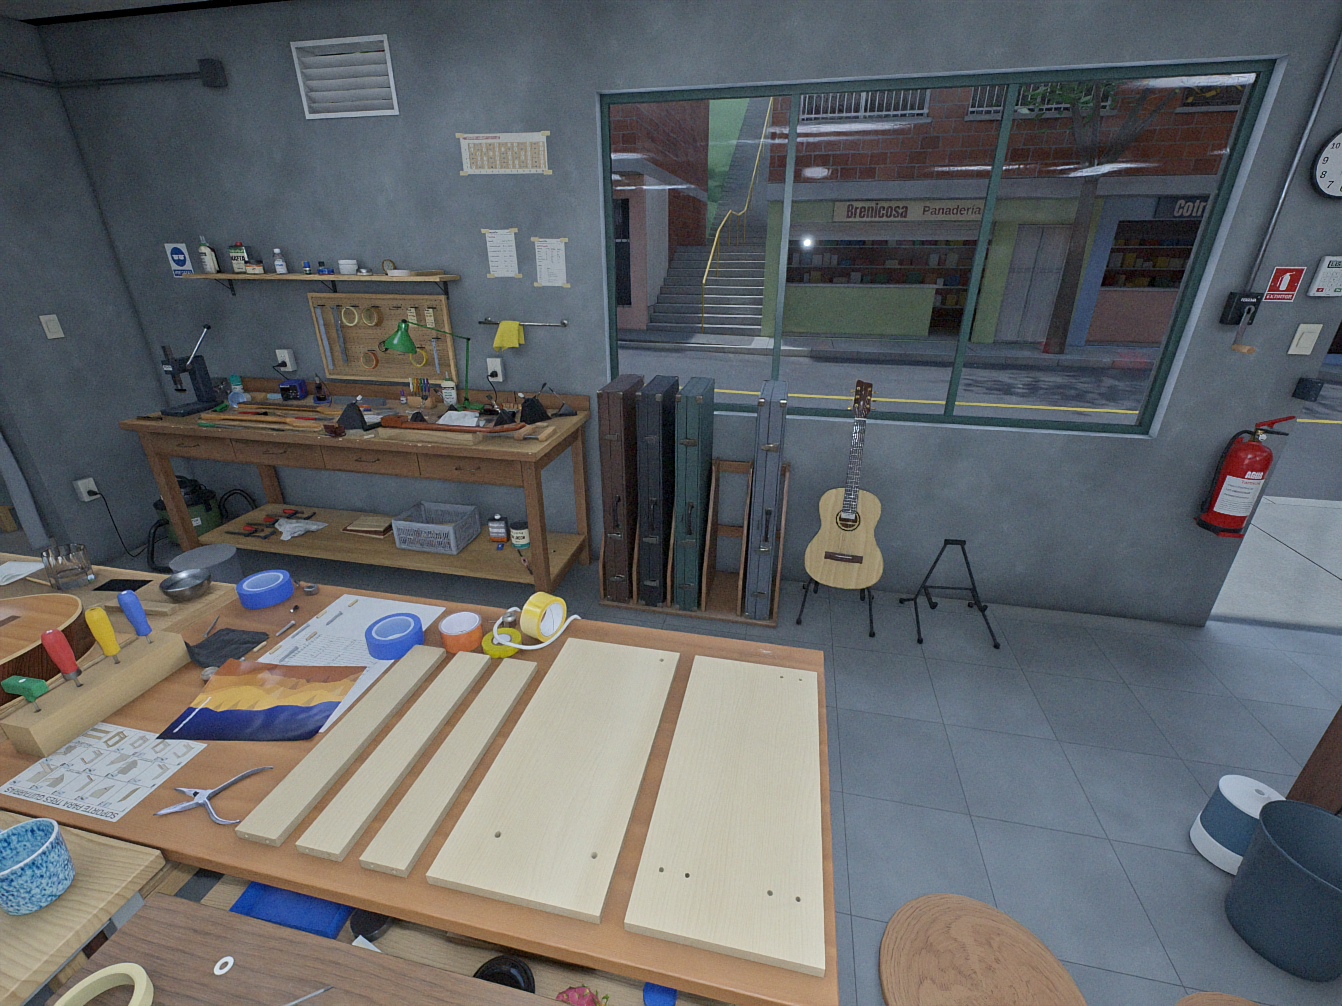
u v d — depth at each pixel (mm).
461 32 2483
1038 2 2060
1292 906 1410
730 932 758
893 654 2614
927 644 2679
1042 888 1661
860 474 2867
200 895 1642
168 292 3309
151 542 3352
